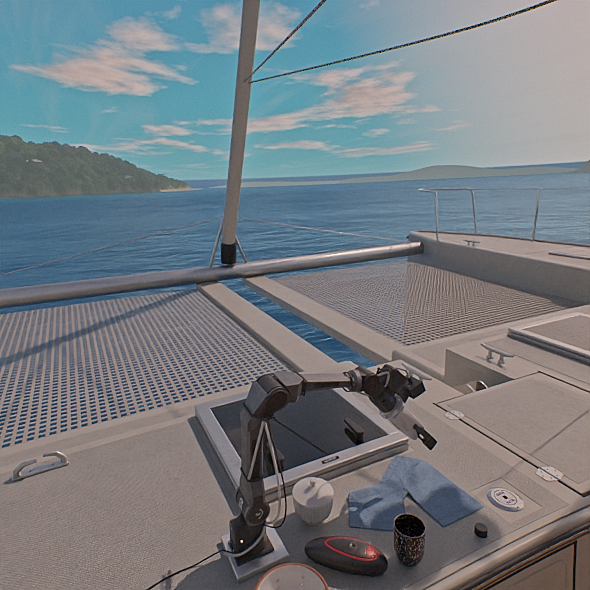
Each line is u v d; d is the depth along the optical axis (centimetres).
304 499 115.7
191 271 480.1
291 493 130.9
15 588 107.7
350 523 119.3
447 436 156.7
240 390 227.6
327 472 135.9
